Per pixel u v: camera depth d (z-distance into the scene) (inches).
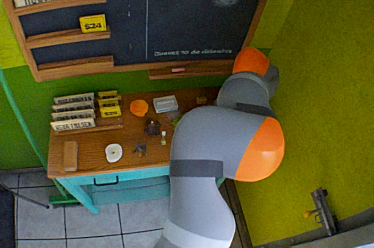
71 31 28.17
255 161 16.30
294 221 38.89
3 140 46.01
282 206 42.81
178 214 16.13
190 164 16.78
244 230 60.64
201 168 16.66
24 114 41.01
